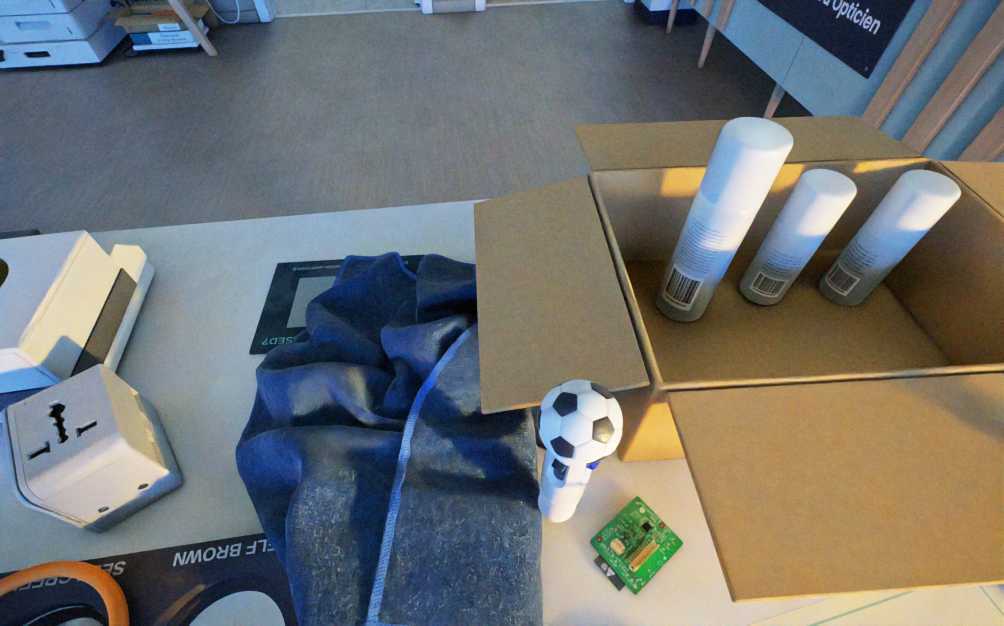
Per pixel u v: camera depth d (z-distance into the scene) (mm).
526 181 1723
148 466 237
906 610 222
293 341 309
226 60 2408
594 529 246
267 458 245
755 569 158
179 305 347
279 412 264
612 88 2189
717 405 198
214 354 319
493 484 246
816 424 192
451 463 247
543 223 287
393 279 352
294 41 2560
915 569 158
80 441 219
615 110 2056
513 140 1903
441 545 217
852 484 176
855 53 1356
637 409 231
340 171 1769
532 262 269
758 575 157
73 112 2069
